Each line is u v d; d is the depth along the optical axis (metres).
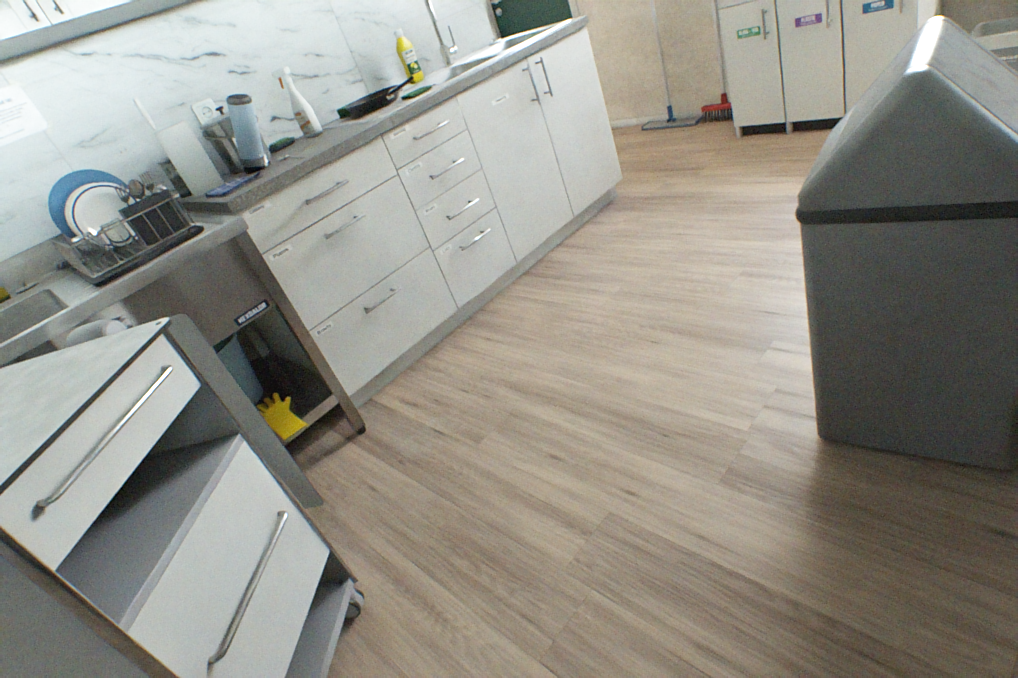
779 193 2.552
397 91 2.309
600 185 2.935
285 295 1.828
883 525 1.205
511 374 2.104
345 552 1.657
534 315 2.396
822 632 1.081
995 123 0.887
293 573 1.228
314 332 2.019
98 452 0.850
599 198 3.041
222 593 1.035
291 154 2.111
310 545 1.306
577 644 1.217
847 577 1.145
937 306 1.077
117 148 2.050
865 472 1.317
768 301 1.950
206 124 2.075
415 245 2.242
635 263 2.470
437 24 2.697
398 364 2.352
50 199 1.769
